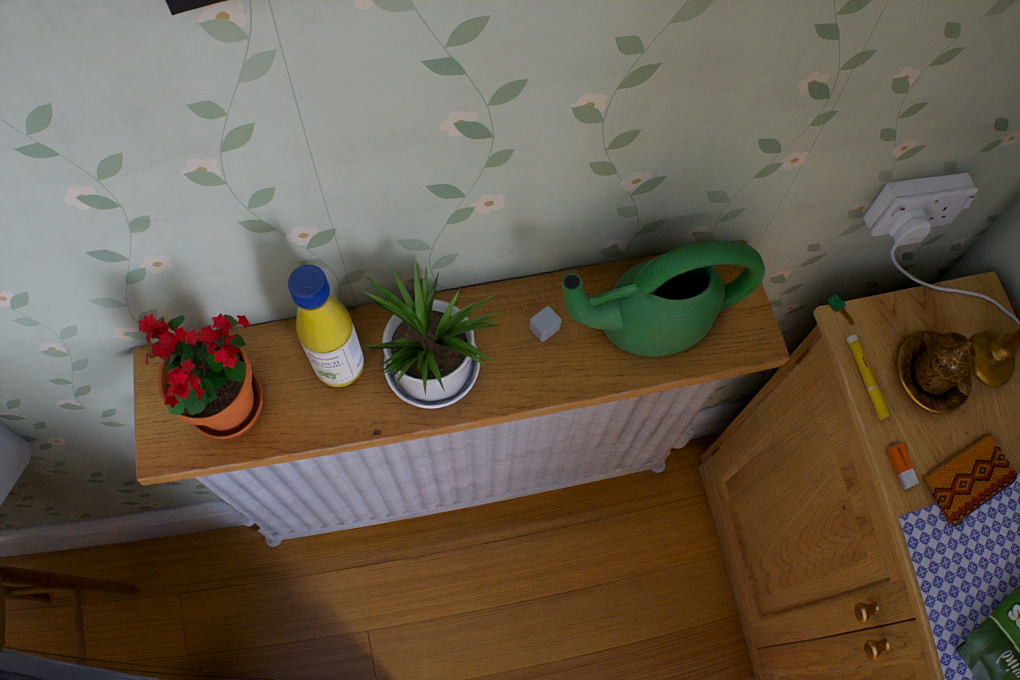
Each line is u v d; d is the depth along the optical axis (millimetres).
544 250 900
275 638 1573
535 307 926
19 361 853
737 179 845
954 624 859
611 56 629
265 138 627
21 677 703
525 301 929
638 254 957
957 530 913
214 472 840
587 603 1633
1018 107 806
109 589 1475
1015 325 1052
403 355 776
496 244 866
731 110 727
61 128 548
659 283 801
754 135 773
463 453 1214
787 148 806
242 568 1635
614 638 1600
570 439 1289
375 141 665
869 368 997
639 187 821
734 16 608
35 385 917
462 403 872
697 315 834
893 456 950
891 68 705
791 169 847
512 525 1703
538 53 609
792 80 700
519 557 1673
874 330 1040
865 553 1028
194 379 706
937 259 1187
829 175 875
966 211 1043
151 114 566
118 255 719
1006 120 829
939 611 867
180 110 571
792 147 806
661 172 803
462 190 760
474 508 1717
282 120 613
